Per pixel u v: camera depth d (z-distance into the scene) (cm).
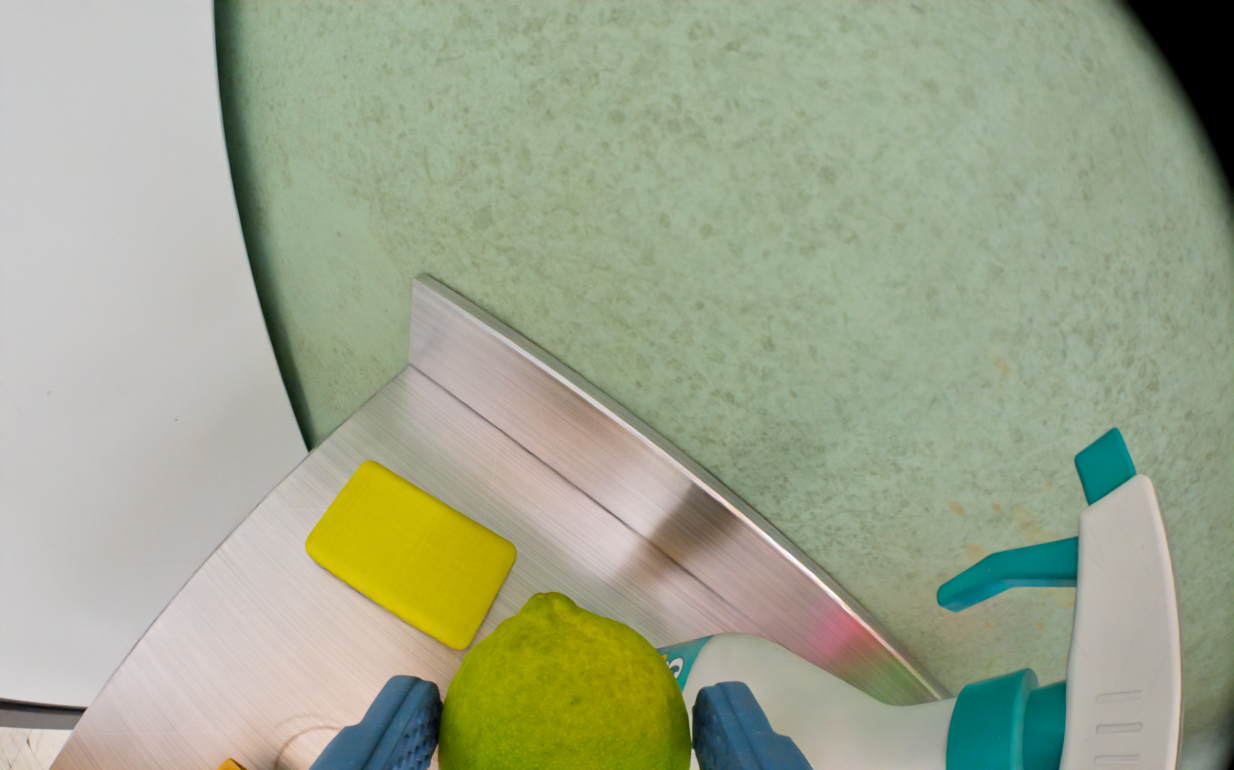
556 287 21.5
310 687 21.0
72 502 26.0
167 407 32.8
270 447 52.6
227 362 37.2
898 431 14.9
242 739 18.5
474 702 7.7
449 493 28.2
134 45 10.1
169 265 24.6
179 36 12.1
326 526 23.2
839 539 20.9
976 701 5.4
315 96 19.1
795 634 26.8
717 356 18.8
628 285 19.0
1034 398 9.2
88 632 33.3
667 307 18.6
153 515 37.8
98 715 15.8
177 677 18.8
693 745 8.2
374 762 6.1
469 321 24.9
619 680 7.5
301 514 25.2
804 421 18.0
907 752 6.6
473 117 16.4
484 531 25.4
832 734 9.0
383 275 28.5
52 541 24.9
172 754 16.7
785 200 12.2
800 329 15.3
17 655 22.5
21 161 8.8
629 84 12.1
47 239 13.7
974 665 18.2
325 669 21.7
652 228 16.3
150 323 26.1
